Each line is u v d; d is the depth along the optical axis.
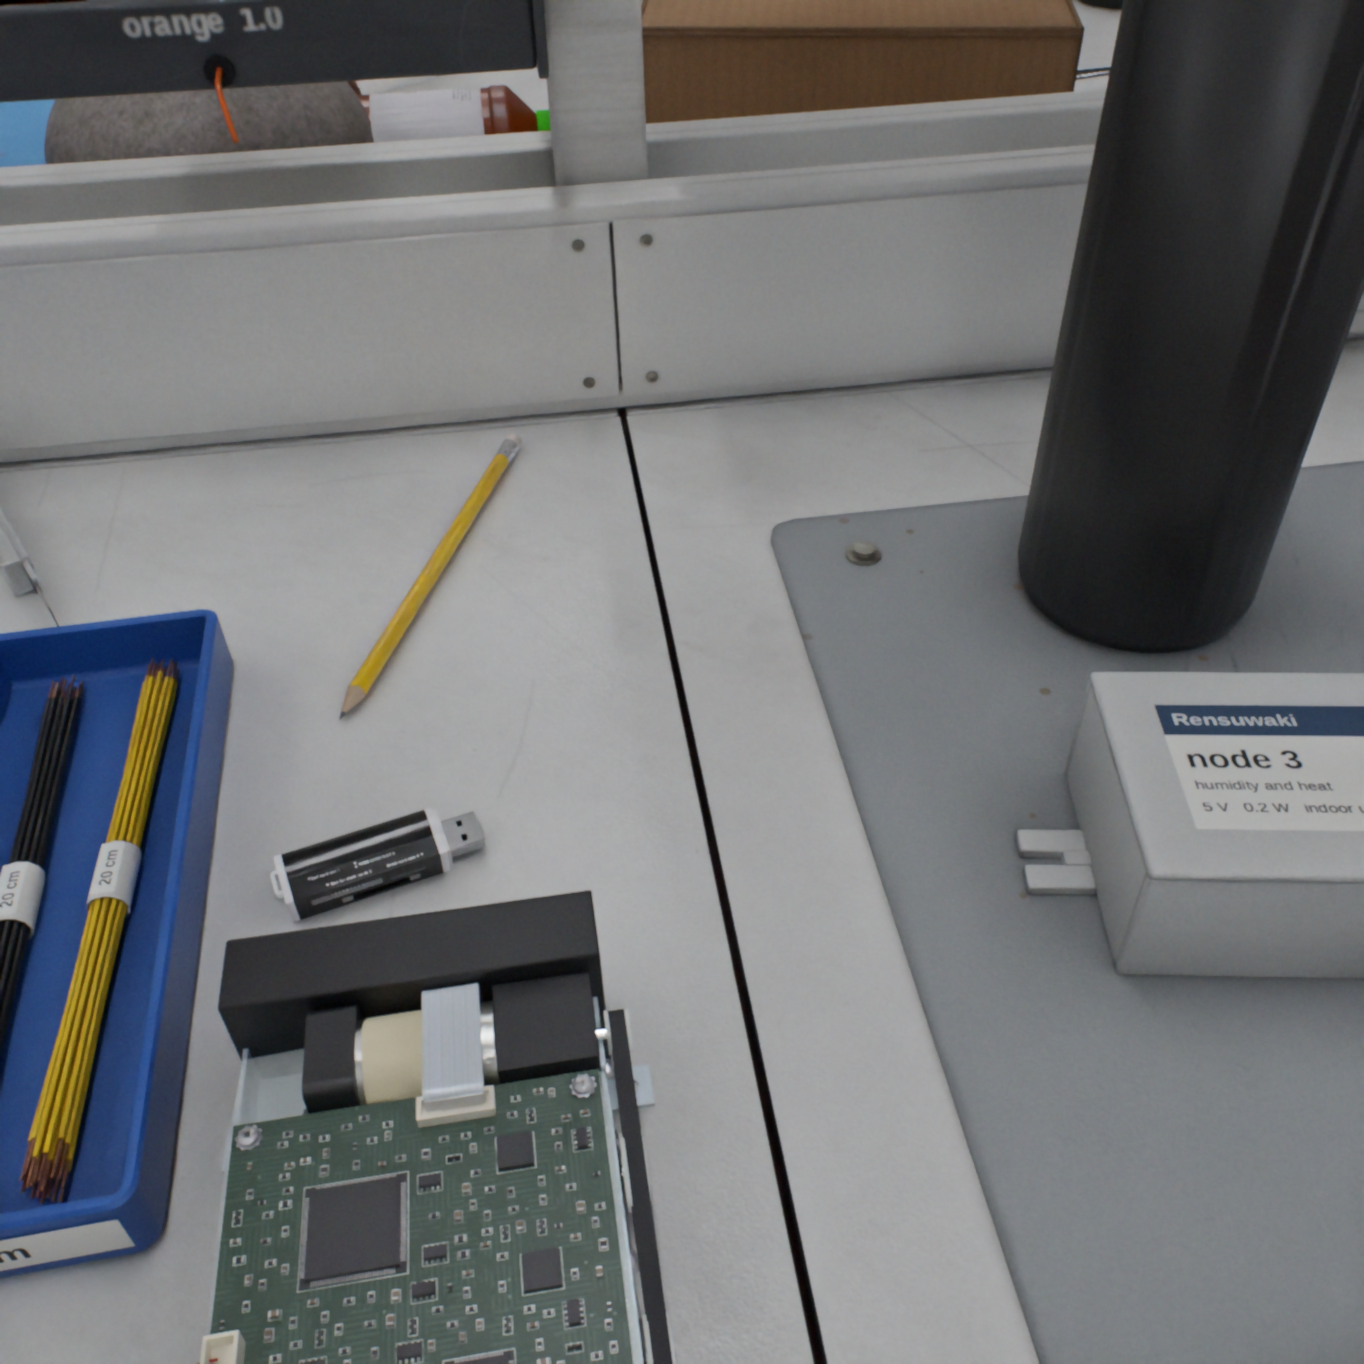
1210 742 0.383
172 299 0.554
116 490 0.581
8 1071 0.361
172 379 0.578
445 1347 0.268
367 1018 0.323
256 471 0.590
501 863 0.417
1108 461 0.437
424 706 0.472
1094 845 0.402
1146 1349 0.303
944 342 0.621
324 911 0.403
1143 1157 0.337
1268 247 0.374
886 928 0.395
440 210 0.552
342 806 0.437
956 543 0.536
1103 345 0.418
